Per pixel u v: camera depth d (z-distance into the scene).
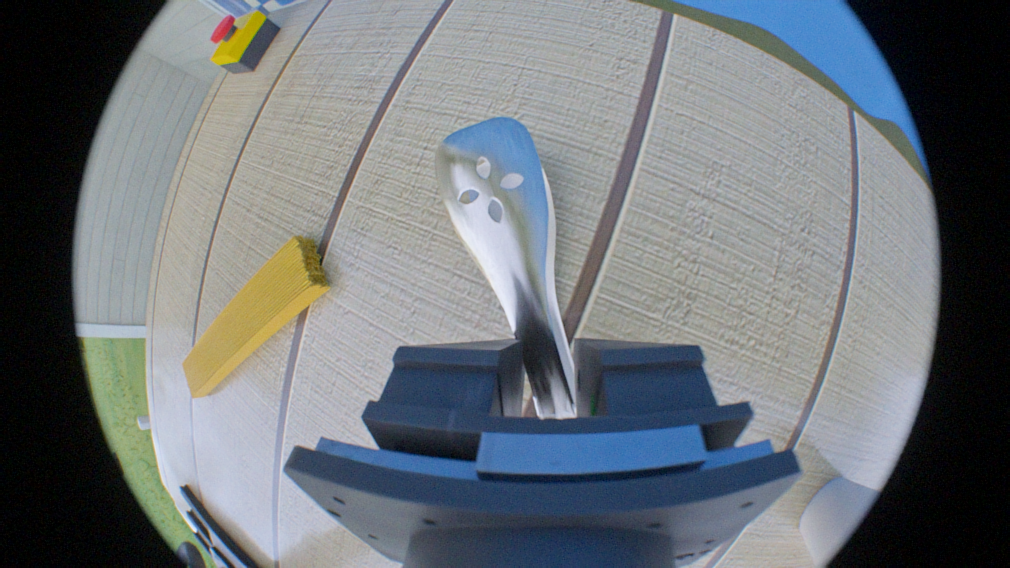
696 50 0.188
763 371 0.166
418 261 0.218
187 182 0.311
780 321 0.165
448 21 0.233
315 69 0.263
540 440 0.057
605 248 0.194
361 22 0.257
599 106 0.201
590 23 0.207
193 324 0.281
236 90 0.301
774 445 0.157
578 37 0.208
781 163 0.171
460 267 0.211
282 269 0.220
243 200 0.268
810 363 0.157
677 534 0.051
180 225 0.305
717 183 0.181
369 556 0.211
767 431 0.160
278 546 0.237
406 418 0.062
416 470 0.058
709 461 0.052
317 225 0.240
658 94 0.193
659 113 0.192
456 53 0.227
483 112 0.217
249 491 0.248
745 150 0.178
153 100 0.965
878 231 0.145
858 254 0.151
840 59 0.132
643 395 0.067
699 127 0.186
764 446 0.051
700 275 0.180
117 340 1.790
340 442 0.062
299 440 0.232
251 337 0.224
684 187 0.186
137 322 1.288
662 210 0.188
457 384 0.074
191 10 0.439
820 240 0.161
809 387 0.155
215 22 0.546
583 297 0.195
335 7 0.272
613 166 0.196
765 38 0.248
